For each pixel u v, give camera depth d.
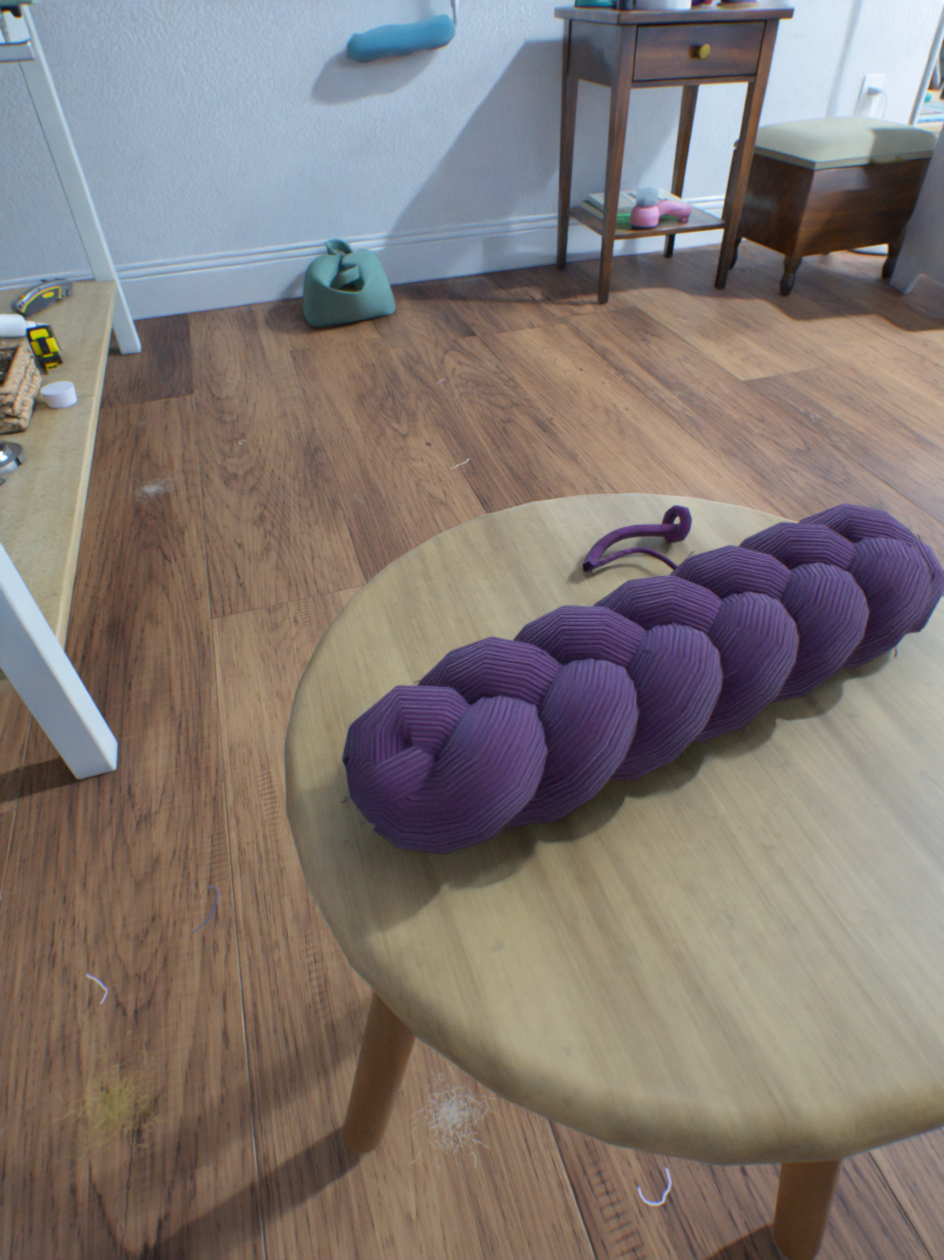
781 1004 0.204
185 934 0.683
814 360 1.603
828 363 1.590
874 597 0.275
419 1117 0.569
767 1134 0.181
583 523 0.380
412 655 0.312
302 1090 0.585
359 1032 0.616
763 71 1.615
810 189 1.704
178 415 1.482
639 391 1.507
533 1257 0.504
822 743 0.272
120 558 1.125
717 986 0.209
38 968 0.662
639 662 0.248
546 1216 0.521
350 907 0.228
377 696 0.294
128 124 1.646
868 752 0.269
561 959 0.215
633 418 1.420
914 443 1.325
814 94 2.077
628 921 0.224
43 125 1.406
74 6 1.490
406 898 0.230
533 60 1.812
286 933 0.682
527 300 1.926
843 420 1.395
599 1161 0.545
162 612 1.028
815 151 1.681
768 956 0.215
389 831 0.223
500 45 1.770
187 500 1.243
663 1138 0.184
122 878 0.727
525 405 1.472
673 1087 0.189
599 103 1.922
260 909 0.700
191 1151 0.555
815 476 1.249
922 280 1.983
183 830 0.766
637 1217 0.519
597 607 0.270
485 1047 0.198
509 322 1.812
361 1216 0.524
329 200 1.876
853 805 0.252
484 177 1.955
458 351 1.685
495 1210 0.524
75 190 1.490
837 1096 0.186
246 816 0.777
